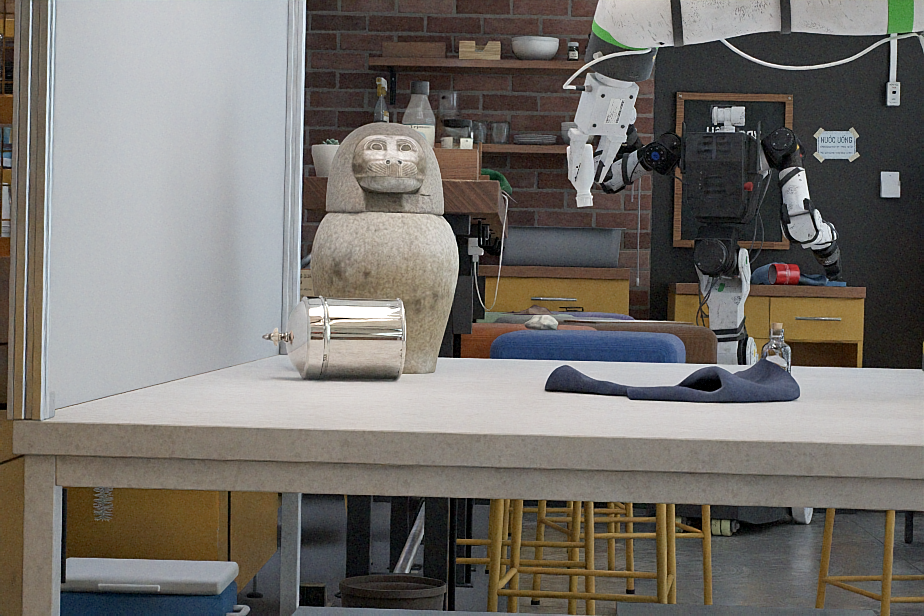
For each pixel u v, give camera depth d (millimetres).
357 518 4388
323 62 8343
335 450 2125
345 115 8343
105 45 2514
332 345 3032
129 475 2148
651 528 7381
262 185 3740
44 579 2155
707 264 7291
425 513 4385
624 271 7895
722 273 7346
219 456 2132
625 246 8322
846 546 6998
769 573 6307
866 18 2874
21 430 2144
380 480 2133
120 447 2138
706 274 7334
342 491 2136
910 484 2103
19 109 2139
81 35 2395
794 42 8293
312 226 8354
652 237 8319
